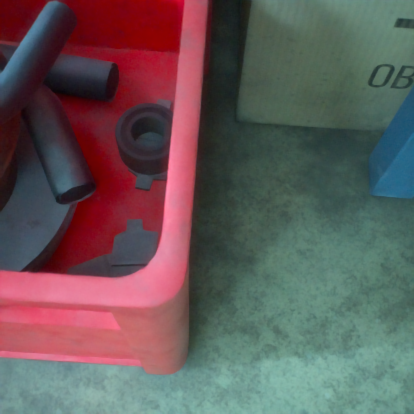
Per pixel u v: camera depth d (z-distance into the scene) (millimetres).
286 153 699
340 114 681
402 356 613
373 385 601
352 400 595
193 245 652
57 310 378
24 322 375
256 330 619
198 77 357
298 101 661
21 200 576
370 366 608
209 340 613
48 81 661
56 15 514
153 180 663
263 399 593
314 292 636
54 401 586
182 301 344
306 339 617
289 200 676
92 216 645
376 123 695
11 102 471
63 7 520
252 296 632
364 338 619
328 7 521
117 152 675
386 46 564
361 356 612
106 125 688
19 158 593
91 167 667
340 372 605
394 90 630
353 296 636
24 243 559
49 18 511
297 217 669
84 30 701
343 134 712
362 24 538
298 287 638
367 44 563
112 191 657
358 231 665
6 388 589
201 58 362
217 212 668
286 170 691
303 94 648
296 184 684
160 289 306
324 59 588
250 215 668
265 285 637
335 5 518
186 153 337
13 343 530
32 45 493
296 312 627
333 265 648
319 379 602
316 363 608
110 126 688
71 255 627
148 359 488
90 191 551
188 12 375
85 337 475
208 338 614
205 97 726
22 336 490
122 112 696
